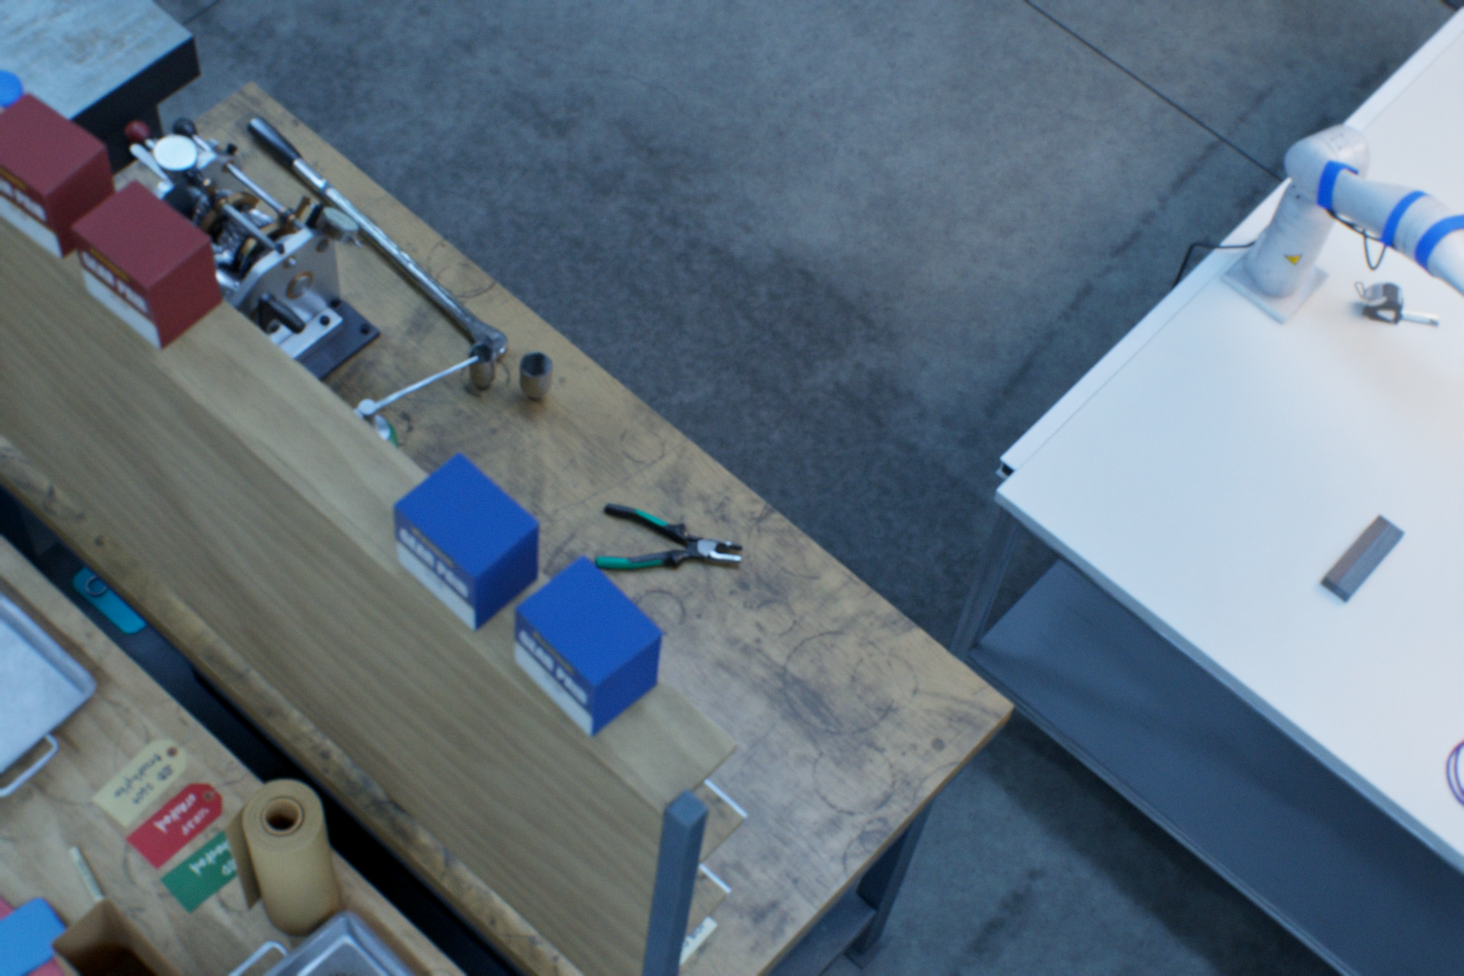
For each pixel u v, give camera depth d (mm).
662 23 4798
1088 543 3383
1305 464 3490
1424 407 3565
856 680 3040
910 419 4342
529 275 4435
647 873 2266
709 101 4700
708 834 2384
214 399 2310
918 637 3082
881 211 4593
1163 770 3757
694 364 4363
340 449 2293
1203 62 4878
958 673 3059
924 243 4561
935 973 3783
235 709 3331
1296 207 3467
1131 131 4760
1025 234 4596
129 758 2898
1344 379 3579
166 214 2288
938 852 3894
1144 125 4772
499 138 4602
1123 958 3825
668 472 3180
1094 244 4598
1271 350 3595
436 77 4668
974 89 4781
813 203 4588
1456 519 3463
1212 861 3717
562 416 3212
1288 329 3619
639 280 4452
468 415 3199
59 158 2311
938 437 4327
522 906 2670
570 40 4751
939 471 4288
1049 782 3979
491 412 3205
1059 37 4878
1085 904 3869
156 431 2473
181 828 2856
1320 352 3602
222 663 2971
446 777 2547
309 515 2288
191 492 2530
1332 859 3702
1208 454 3483
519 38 4741
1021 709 3830
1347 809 3751
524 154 4586
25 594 3003
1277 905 3654
